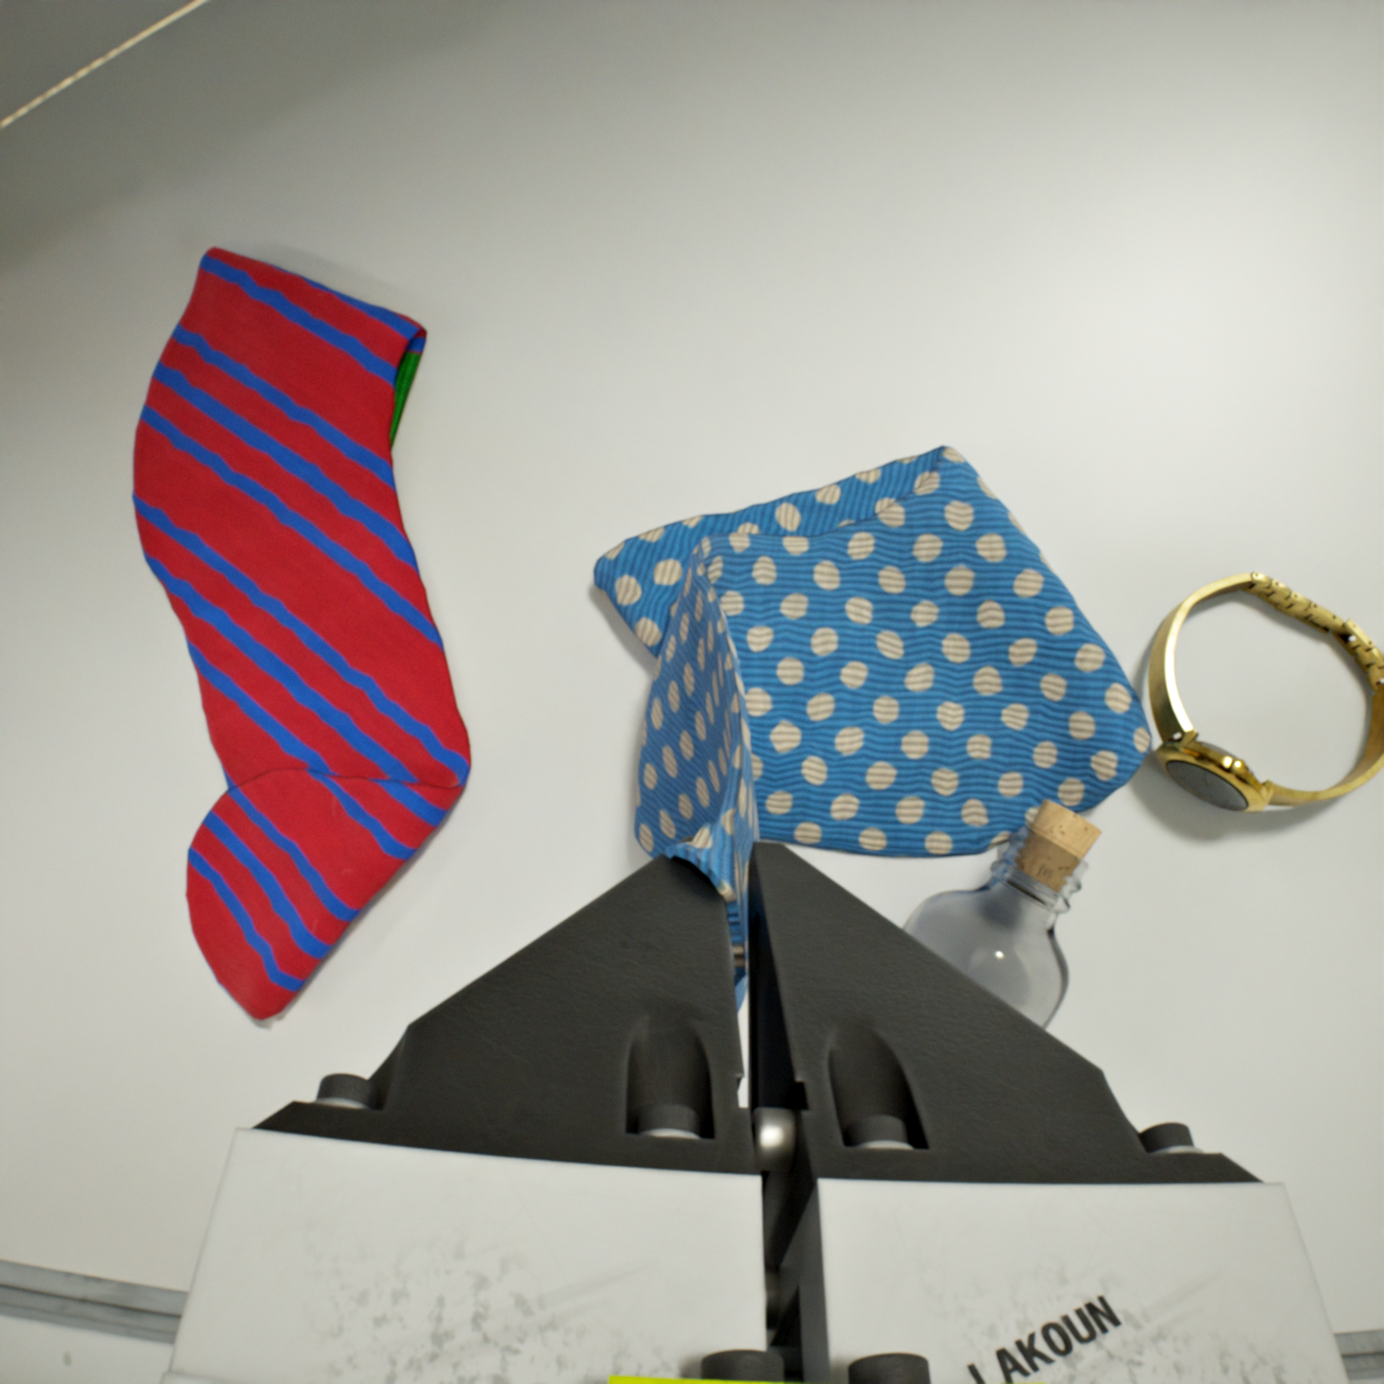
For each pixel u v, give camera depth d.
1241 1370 0.079
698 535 0.285
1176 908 0.272
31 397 0.327
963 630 0.275
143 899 0.311
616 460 0.299
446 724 0.297
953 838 0.278
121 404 0.322
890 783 0.279
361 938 0.301
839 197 0.295
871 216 0.293
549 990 0.114
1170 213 0.282
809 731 0.280
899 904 0.282
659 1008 0.113
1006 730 0.275
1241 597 0.274
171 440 0.314
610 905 0.132
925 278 0.290
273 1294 0.077
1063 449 0.283
